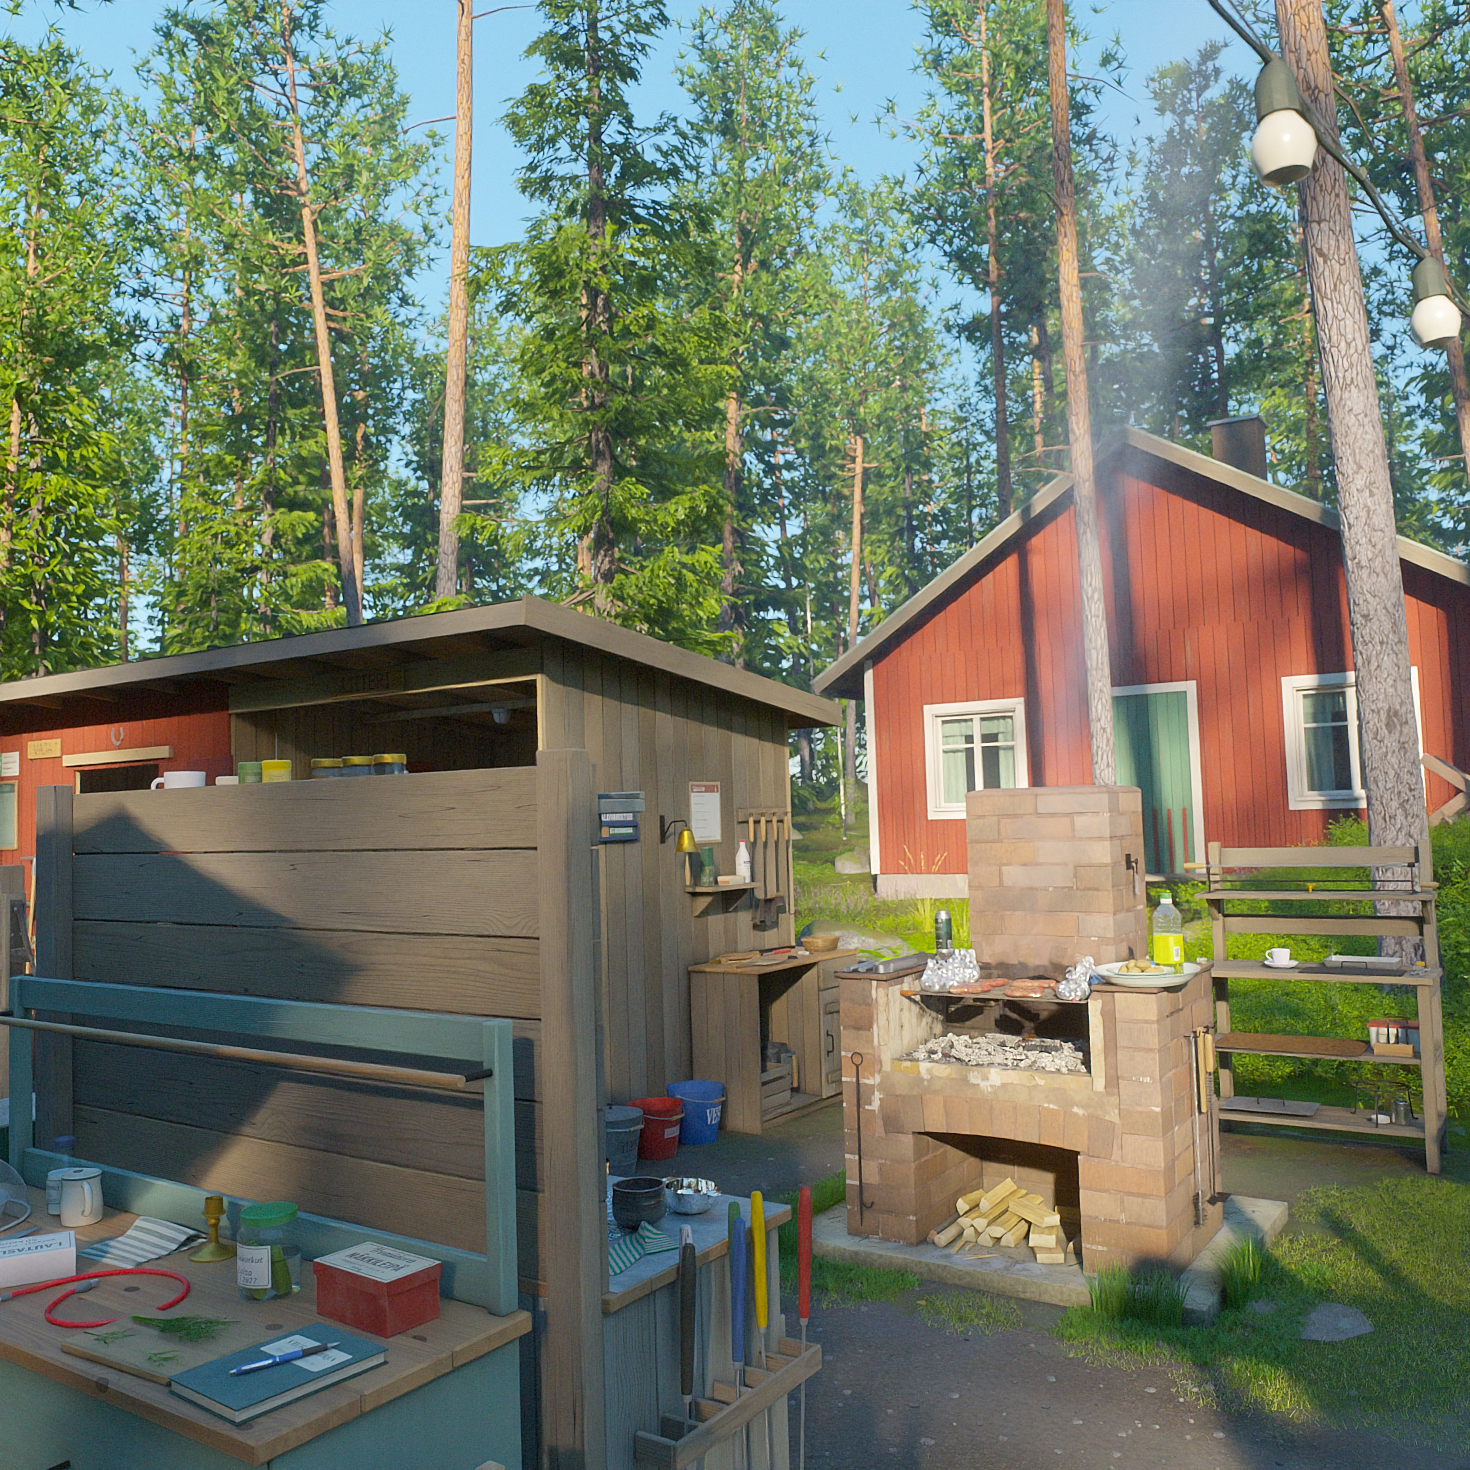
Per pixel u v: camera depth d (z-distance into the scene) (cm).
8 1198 233.4
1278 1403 330.0
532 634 593.7
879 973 457.3
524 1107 197.5
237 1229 216.3
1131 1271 400.7
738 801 706.1
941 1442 316.1
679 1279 202.8
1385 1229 459.1
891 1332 384.6
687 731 671.5
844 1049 460.4
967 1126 433.3
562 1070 187.6
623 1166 561.3
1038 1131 419.5
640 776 635.8
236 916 239.4
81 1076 266.9
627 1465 189.7
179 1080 247.5
